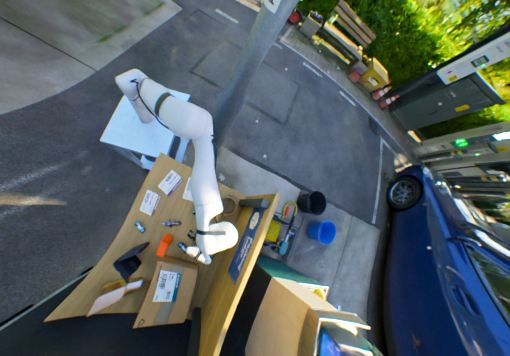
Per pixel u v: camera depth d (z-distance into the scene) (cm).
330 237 184.6
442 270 173.2
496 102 275.0
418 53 307.4
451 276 168.7
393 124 370.9
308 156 221.8
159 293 51.5
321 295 86.1
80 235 109.3
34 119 115.6
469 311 156.6
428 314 169.7
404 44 308.7
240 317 85.9
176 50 178.7
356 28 269.2
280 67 241.0
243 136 190.7
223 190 81.0
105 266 53.1
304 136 226.7
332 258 203.5
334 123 259.9
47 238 104.4
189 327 59.3
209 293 62.8
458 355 155.4
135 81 46.6
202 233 35.3
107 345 47.6
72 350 46.1
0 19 126.0
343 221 224.2
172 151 133.5
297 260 183.0
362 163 269.5
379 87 322.3
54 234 105.5
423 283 178.8
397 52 302.4
